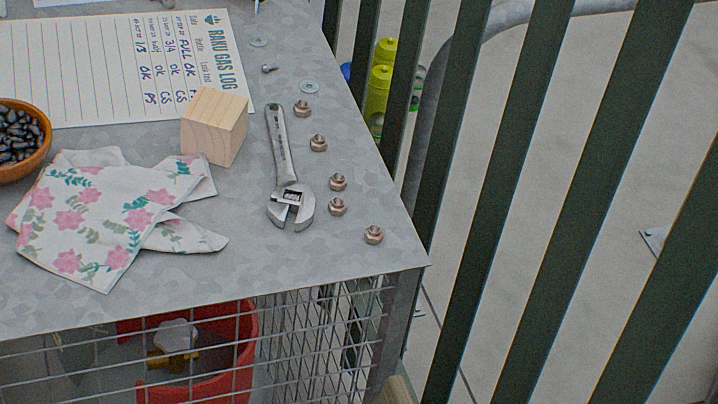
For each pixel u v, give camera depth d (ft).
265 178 4.168
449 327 5.175
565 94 9.501
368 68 5.680
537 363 4.363
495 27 6.015
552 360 7.524
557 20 3.809
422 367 7.364
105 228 3.830
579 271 3.868
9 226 3.834
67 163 4.069
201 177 4.074
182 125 4.091
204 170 4.154
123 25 4.689
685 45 10.182
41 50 4.520
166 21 4.739
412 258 3.974
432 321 7.641
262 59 4.646
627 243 8.361
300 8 4.918
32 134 4.014
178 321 5.150
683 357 7.667
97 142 4.201
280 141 4.270
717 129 9.403
